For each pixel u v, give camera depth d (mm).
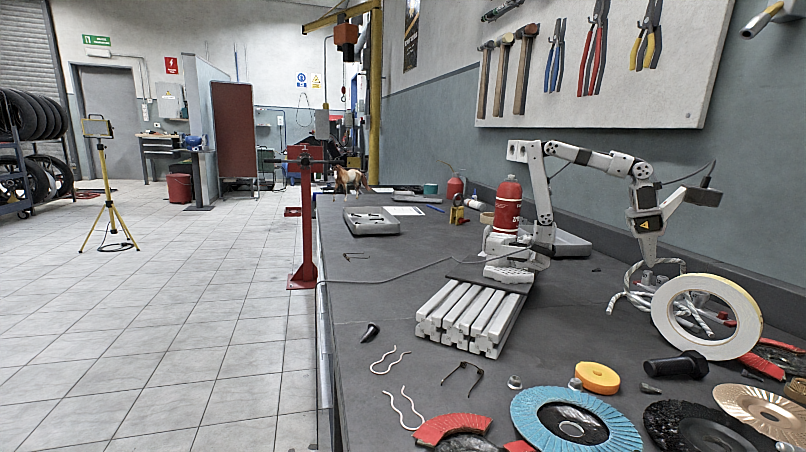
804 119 649
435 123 2456
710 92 768
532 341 578
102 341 2127
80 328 2248
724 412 449
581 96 1101
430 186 2046
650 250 618
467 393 458
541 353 548
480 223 1309
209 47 7137
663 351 569
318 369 1949
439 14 2344
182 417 1608
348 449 380
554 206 1286
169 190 5505
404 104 3222
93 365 1923
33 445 1460
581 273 874
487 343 525
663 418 418
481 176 1820
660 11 858
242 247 3788
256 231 4363
